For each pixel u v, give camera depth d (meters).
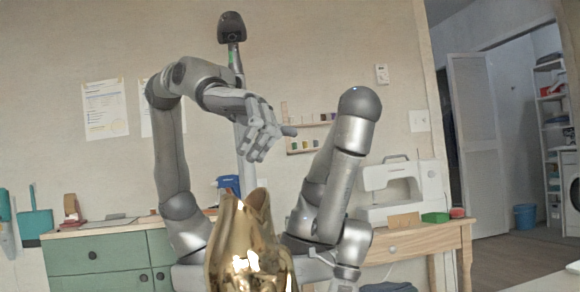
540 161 5.245
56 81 2.090
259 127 0.722
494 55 5.165
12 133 2.042
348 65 2.344
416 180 2.116
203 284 1.261
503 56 5.188
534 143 5.234
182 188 1.327
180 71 0.863
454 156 6.347
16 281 2.021
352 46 2.350
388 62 2.382
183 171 1.283
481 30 4.841
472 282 3.382
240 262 0.589
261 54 2.269
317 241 1.288
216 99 0.781
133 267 1.737
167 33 2.192
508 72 5.193
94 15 2.128
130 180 2.146
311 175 1.273
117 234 1.730
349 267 1.044
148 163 2.163
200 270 1.263
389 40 2.386
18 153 2.046
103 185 2.122
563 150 4.200
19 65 2.053
